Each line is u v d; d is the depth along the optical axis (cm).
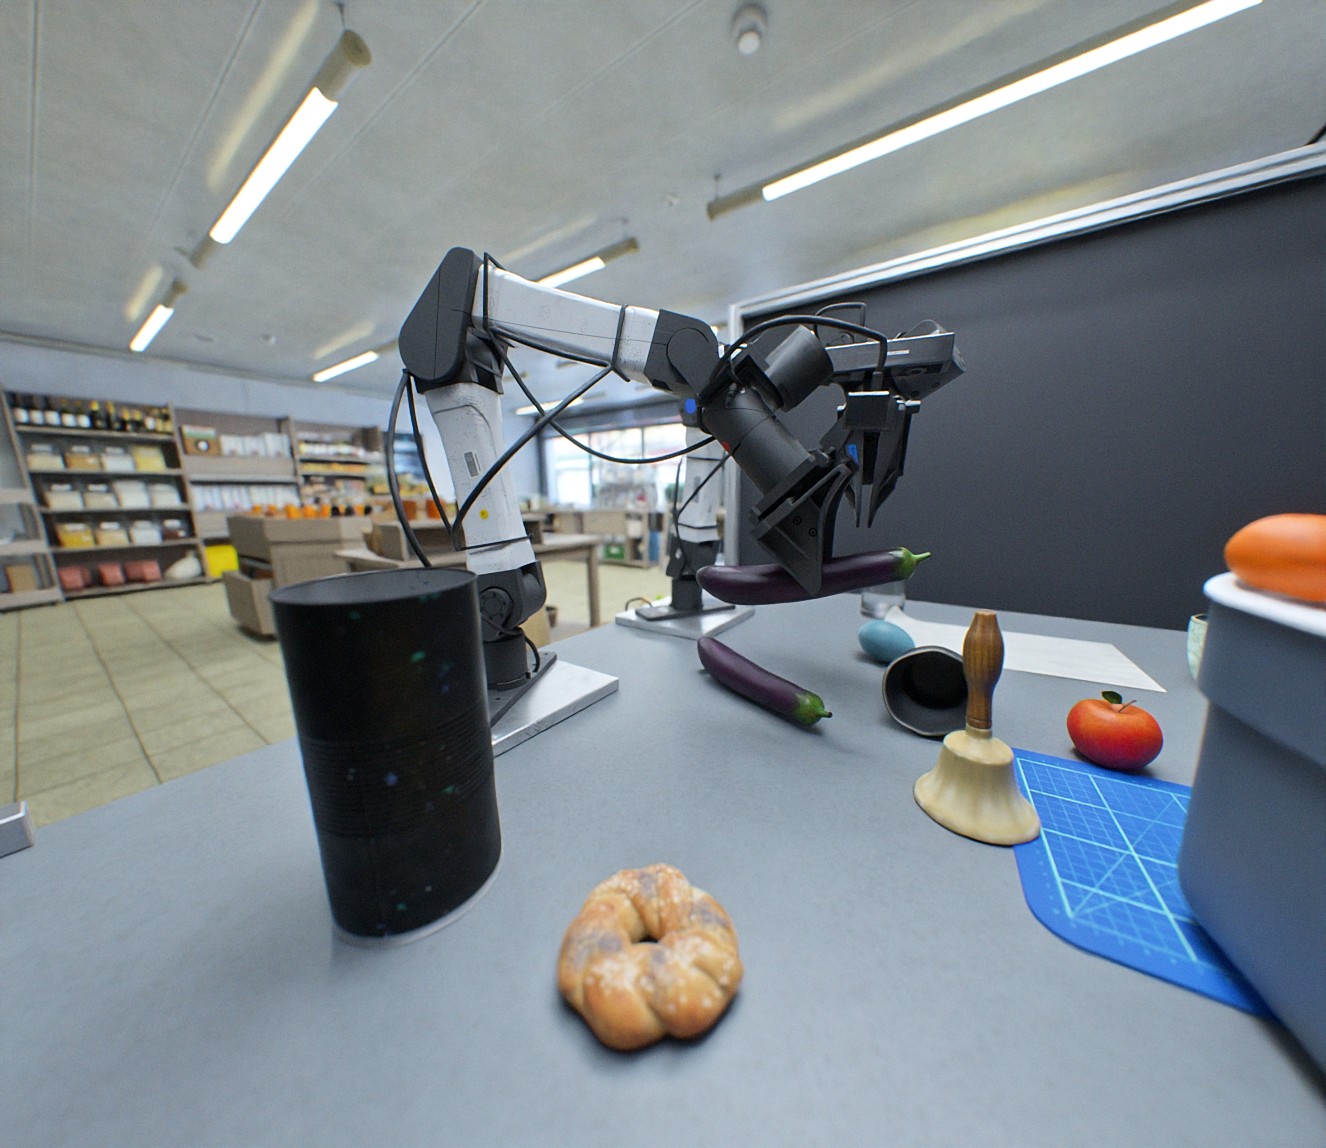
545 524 679.8
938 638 74.9
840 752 42.9
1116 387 77.0
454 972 23.5
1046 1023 21.0
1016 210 250.8
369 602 21.3
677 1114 18.0
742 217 254.4
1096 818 33.6
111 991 22.8
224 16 145.0
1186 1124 17.6
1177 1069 19.3
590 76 167.3
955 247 83.9
